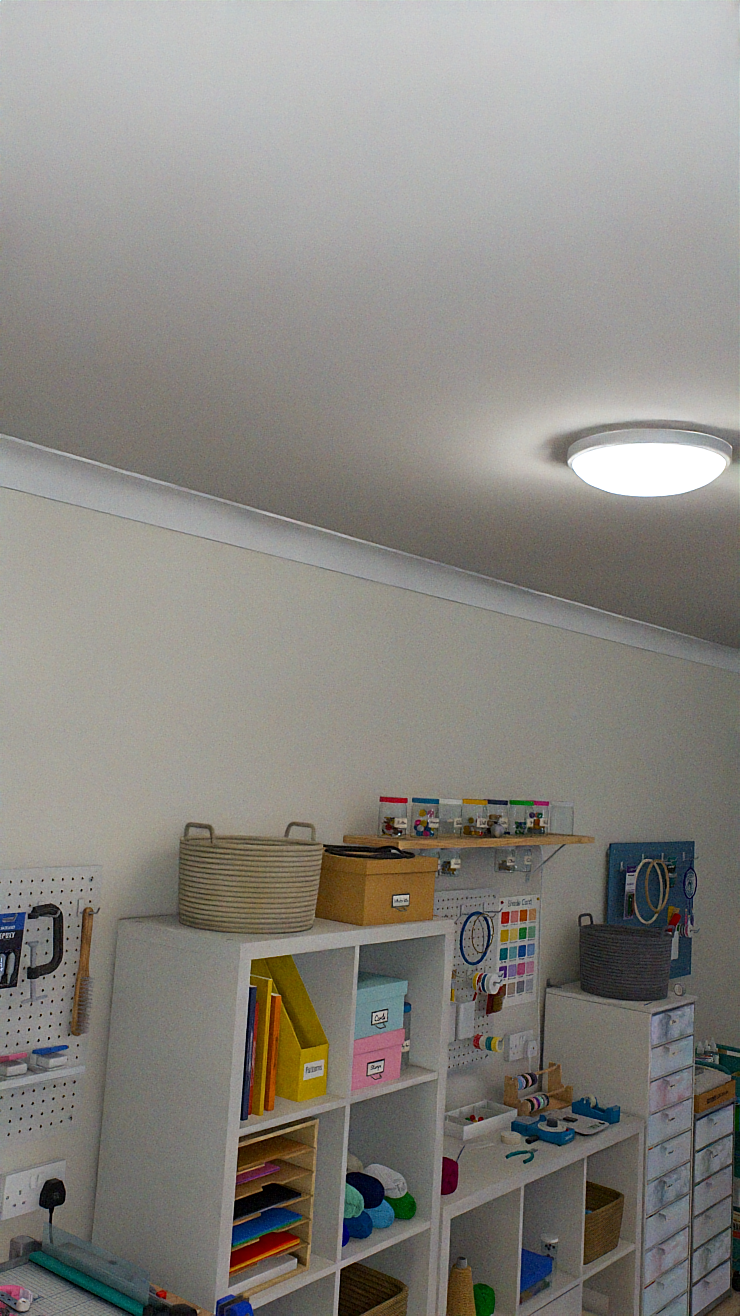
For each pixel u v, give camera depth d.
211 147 1.181
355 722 3.284
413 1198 2.857
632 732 4.611
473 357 1.731
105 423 2.198
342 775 3.237
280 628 3.051
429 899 2.894
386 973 3.016
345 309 1.577
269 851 2.508
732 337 1.599
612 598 3.969
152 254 1.441
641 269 1.402
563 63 1.010
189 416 2.119
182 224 1.355
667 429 2.030
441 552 3.306
